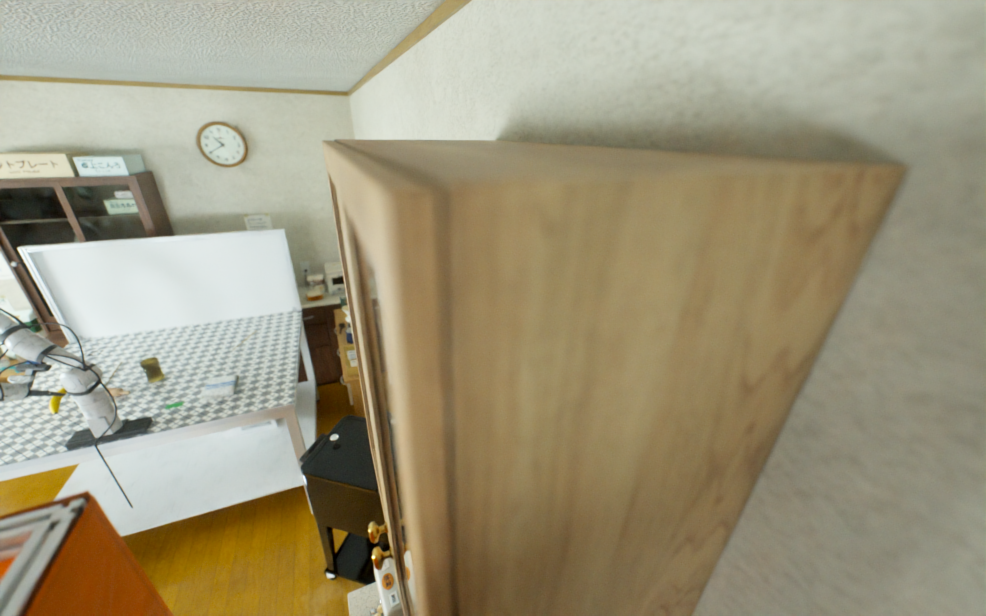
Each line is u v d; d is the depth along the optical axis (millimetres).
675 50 358
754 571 368
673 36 358
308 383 3031
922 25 216
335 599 1846
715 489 316
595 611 323
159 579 1917
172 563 1988
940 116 215
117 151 2489
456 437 170
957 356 224
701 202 170
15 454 1565
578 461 217
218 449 2397
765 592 361
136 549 2052
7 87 2194
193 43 1287
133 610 458
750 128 308
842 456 285
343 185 293
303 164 2933
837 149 259
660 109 383
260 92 2652
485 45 710
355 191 207
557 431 198
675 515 305
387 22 1001
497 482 196
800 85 273
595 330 177
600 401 202
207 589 1879
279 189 2939
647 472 256
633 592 340
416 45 1107
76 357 1540
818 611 319
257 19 991
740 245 194
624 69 417
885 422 259
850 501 285
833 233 224
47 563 362
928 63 216
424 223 125
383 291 159
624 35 410
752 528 363
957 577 238
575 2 471
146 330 2616
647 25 382
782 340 254
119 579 444
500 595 246
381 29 1072
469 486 188
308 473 1536
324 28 1070
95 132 2412
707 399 247
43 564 359
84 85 2310
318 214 3121
